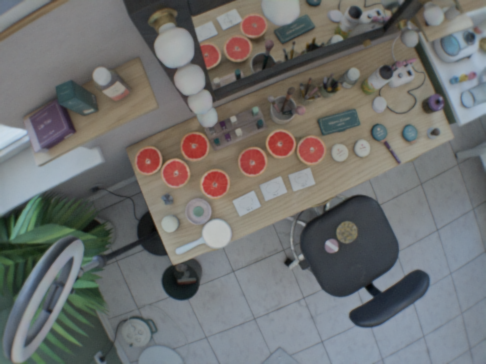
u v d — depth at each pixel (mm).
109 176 1813
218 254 2154
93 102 684
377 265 1462
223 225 1374
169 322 2136
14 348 593
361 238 1470
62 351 1546
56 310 865
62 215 1458
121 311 2139
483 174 2169
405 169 2171
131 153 1396
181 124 1400
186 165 1338
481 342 2119
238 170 1392
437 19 858
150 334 2085
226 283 2146
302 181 1383
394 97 1403
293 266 2058
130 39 631
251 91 1400
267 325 2135
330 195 1388
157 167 1338
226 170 1392
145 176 1392
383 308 1209
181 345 2130
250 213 1386
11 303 1348
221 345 2130
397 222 2158
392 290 1304
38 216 1280
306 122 1399
